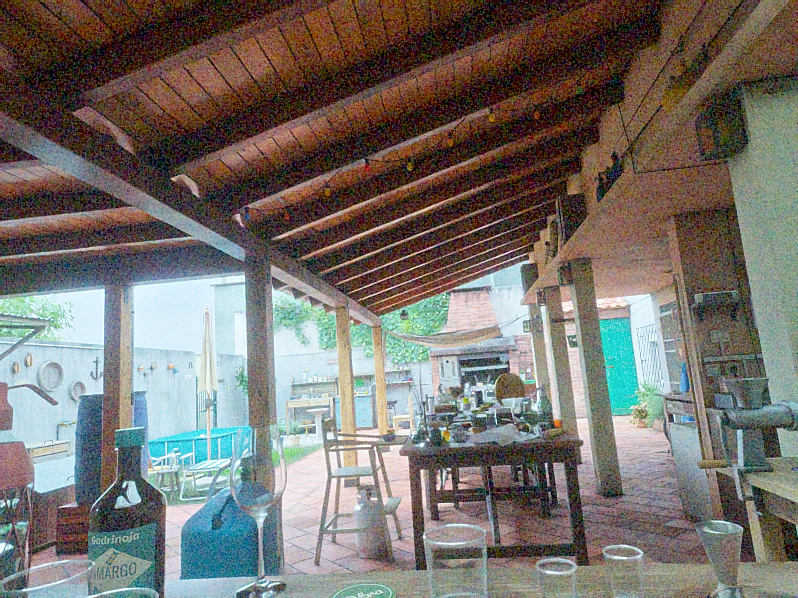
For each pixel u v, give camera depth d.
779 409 1.539
